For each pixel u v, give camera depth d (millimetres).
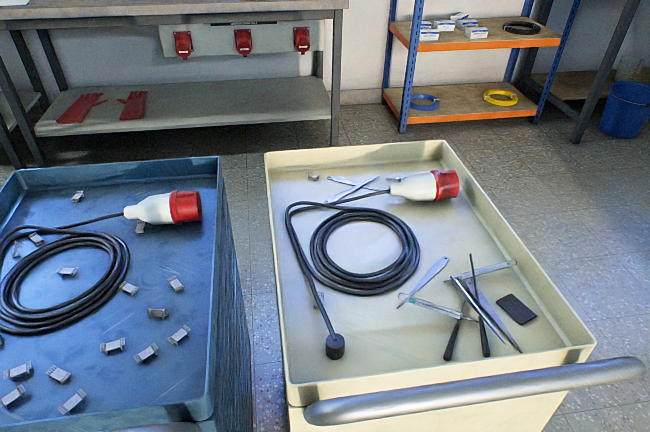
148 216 767
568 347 551
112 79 2624
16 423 472
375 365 581
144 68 2613
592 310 1597
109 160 2376
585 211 2056
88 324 629
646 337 1507
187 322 633
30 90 2556
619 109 2528
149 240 770
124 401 540
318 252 729
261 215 2014
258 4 1886
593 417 1287
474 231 796
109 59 2551
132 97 2475
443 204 858
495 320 633
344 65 2787
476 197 839
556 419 1281
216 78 2715
